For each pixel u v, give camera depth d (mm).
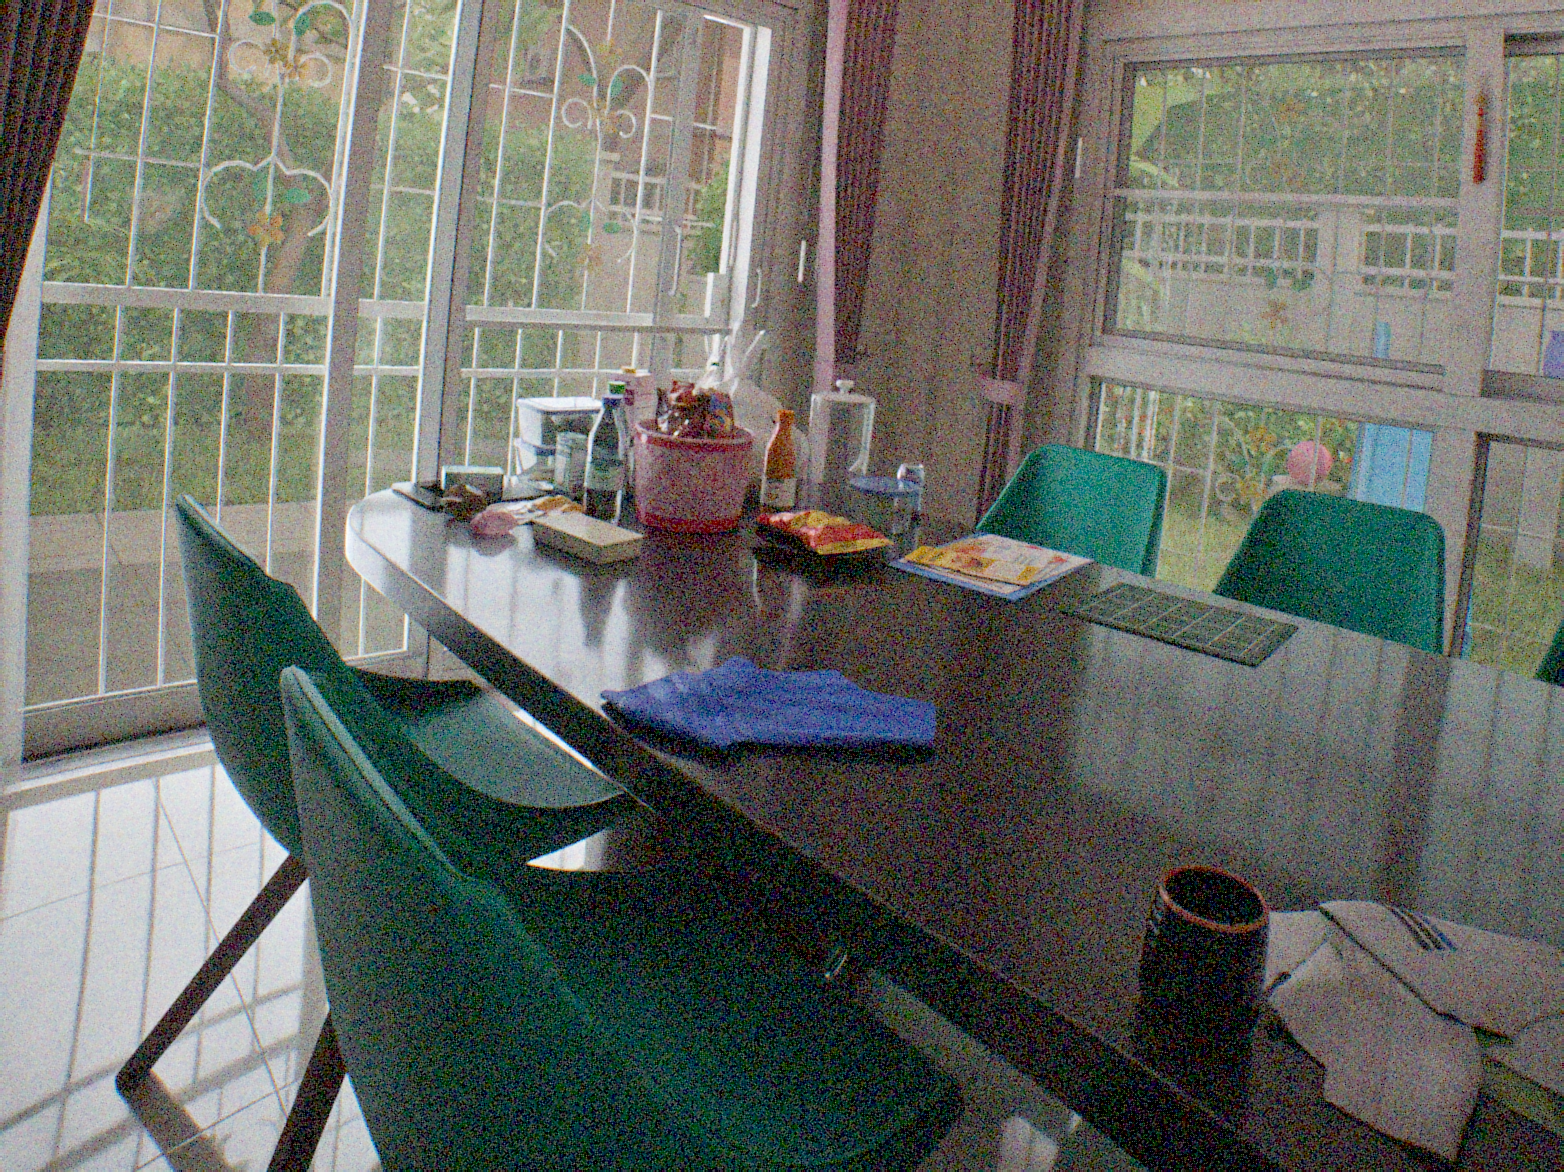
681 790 895
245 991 1395
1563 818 884
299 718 713
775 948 1057
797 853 785
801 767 931
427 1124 587
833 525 1648
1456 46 2425
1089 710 1109
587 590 1380
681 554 1602
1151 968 603
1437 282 2426
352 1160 1157
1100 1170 1235
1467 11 2385
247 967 1442
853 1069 876
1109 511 2225
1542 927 719
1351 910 673
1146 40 3075
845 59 3079
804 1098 837
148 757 1977
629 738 959
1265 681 1215
